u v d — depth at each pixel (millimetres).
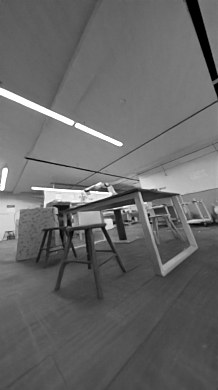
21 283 864
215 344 341
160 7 1148
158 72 1673
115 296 601
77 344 385
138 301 547
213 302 493
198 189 3467
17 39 1243
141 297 572
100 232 3872
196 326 400
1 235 5241
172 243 1497
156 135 3010
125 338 387
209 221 2989
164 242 1594
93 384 286
